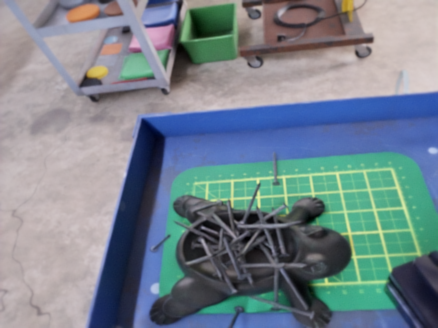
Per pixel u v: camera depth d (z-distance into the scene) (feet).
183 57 6.518
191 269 1.026
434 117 1.354
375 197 1.176
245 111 1.361
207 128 1.454
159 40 6.267
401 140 1.313
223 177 1.327
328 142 1.362
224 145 1.438
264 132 1.446
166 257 1.164
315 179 1.257
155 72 5.322
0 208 4.979
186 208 1.220
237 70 6.024
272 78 5.751
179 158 1.433
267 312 1.011
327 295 1.009
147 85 5.566
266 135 1.434
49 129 5.875
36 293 4.078
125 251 1.172
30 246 4.499
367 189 1.199
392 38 5.909
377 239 1.087
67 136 5.690
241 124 1.426
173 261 1.151
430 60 5.434
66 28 4.702
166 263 1.151
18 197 5.052
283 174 1.292
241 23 6.924
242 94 5.627
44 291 4.079
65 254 4.344
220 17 6.627
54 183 5.105
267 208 1.217
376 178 1.220
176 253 1.077
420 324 0.828
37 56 7.453
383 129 1.358
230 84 5.825
